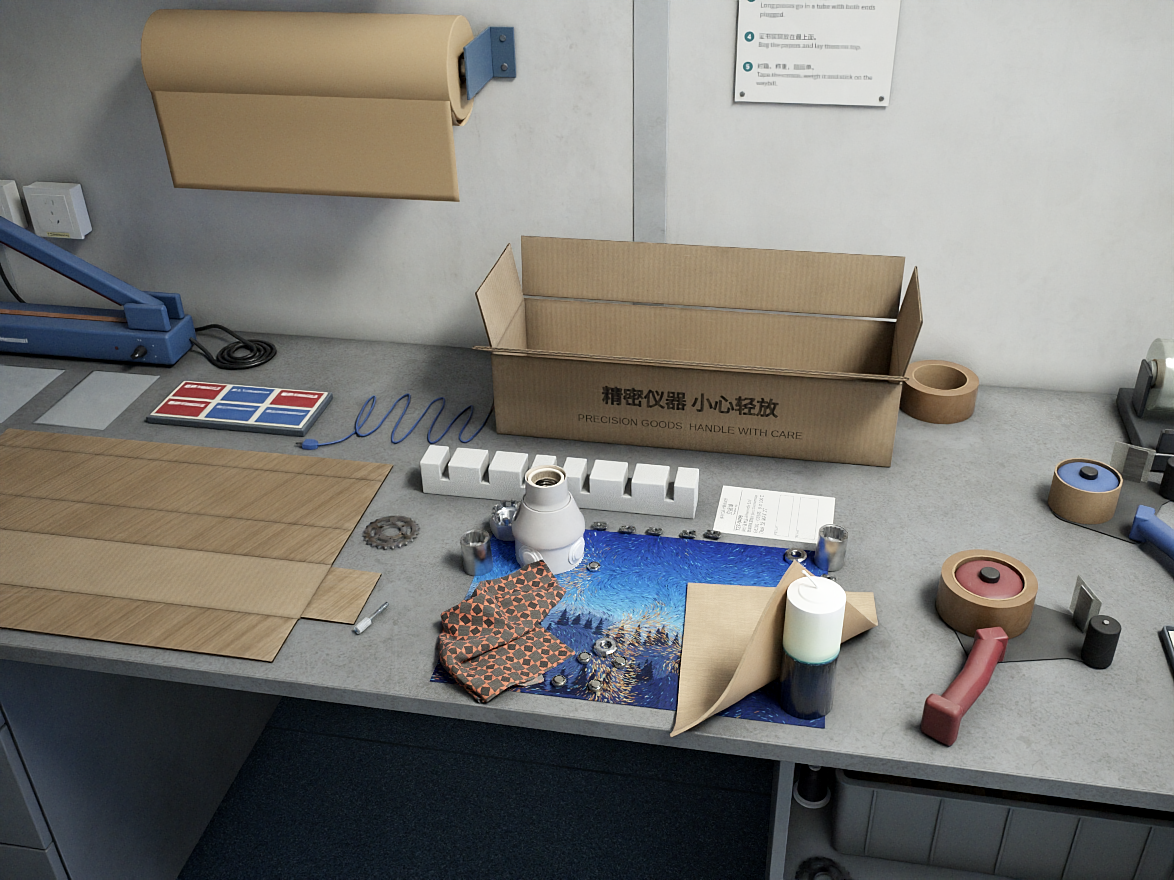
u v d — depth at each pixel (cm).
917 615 132.0
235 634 131.0
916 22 152.3
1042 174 159.4
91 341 186.4
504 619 128.5
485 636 127.2
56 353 189.0
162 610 134.8
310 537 146.5
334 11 166.4
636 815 214.0
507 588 137.0
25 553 144.8
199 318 199.0
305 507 152.2
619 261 170.6
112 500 154.5
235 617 133.5
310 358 189.0
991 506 149.9
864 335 168.5
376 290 189.4
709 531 145.5
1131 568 138.5
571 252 171.4
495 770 223.9
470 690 122.6
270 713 224.5
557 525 136.5
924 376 173.7
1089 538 143.7
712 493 153.7
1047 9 148.5
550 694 122.3
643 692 122.3
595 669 125.4
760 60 158.1
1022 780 112.3
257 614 134.0
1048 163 158.5
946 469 157.4
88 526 149.5
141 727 178.7
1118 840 138.2
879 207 166.2
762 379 154.6
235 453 163.9
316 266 189.2
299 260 189.2
